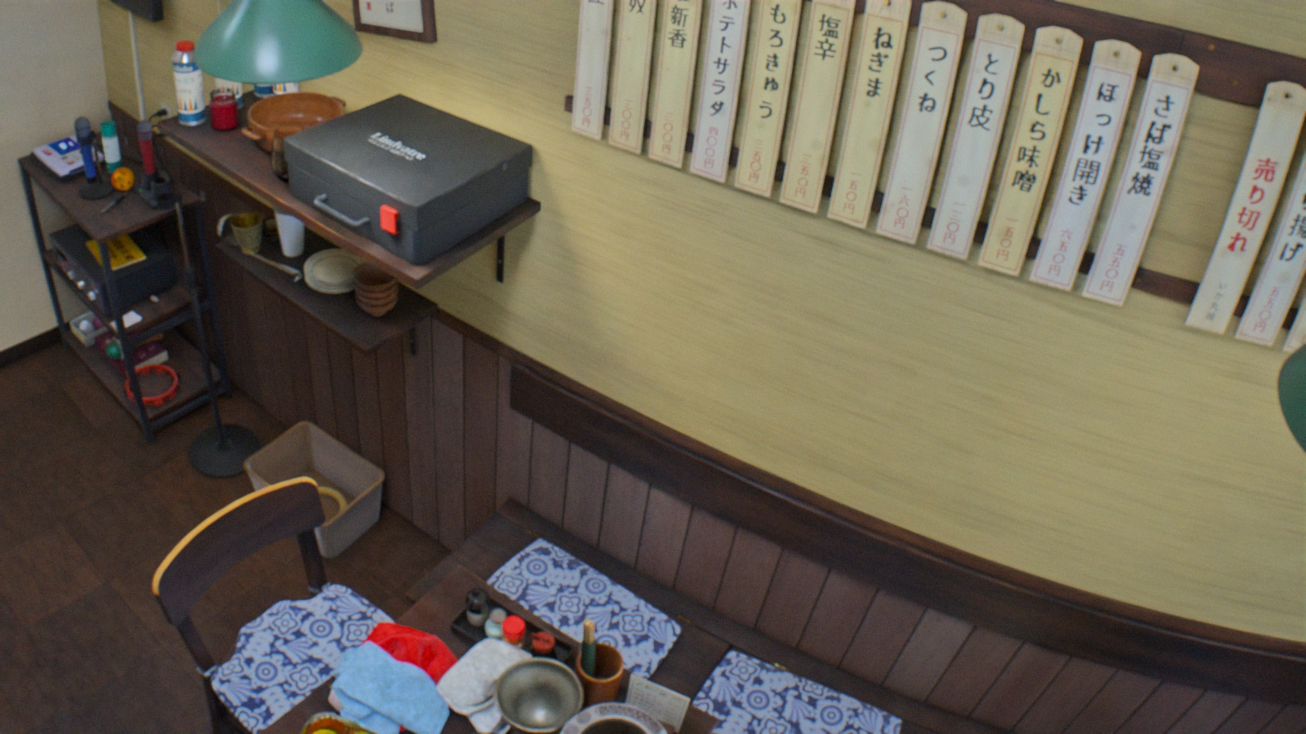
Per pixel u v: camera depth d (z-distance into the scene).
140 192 2.436
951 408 1.200
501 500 1.963
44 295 2.766
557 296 1.679
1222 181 0.902
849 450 1.330
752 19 1.299
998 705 1.200
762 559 1.494
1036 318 1.095
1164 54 0.917
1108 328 1.027
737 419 1.466
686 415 1.538
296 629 1.439
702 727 1.106
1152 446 0.994
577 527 1.811
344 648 1.411
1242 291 0.895
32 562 1.860
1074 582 1.090
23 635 1.612
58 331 2.830
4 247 2.606
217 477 2.337
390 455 2.233
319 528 2.030
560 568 1.685
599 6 1.441
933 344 1.205
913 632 1.304
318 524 1.548
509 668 1.119
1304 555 0.819
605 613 1.566
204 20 2.313
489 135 1.646
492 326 1.823
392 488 2.278
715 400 1.488
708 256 1.436
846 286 1.283
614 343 1.612
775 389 1.402
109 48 2.798
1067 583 1.098
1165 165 0.930
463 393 1.950
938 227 1.144
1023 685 1.163
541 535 1.815
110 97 2.885
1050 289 1.076
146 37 2.581
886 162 1.206
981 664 1.217
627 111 1.445
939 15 1.097
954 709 1.264
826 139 1.231
